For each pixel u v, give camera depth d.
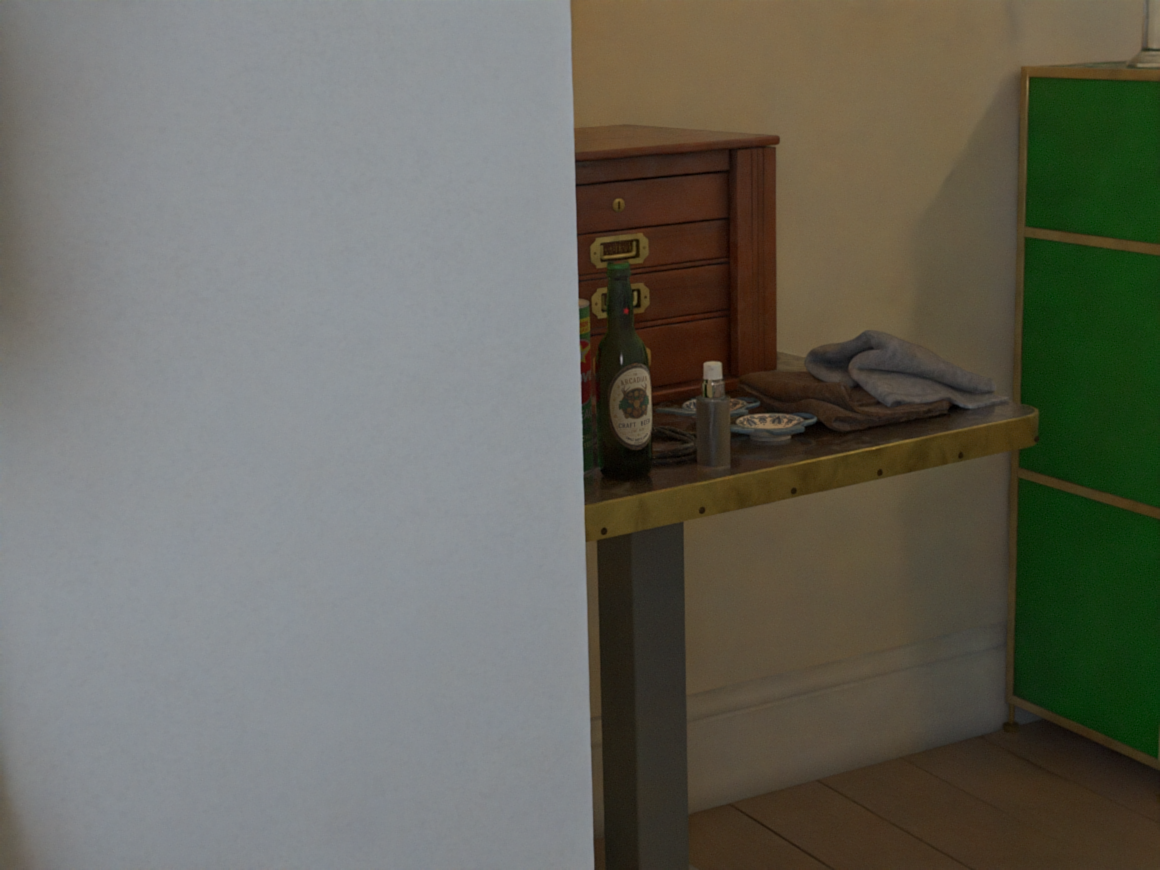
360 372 1.362
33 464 1.259
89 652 1.302
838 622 3.036
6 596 1.266
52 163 1.229
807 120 2.828
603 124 2.660
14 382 1.243
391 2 1.322
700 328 2.358
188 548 1.323
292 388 1.339
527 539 1.457
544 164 1.404
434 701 1.443
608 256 2.264
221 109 1.277
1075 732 3.209
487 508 1.434
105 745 1.320
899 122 2.913
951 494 3.104
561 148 1.409
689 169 2.297
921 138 2.939
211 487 1.323
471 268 1.391
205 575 1.333
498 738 1.477
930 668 3.126
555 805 1.515
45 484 1.265
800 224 2.857
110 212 1.253
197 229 1.284
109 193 1.251
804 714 3.008
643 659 2.338
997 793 2.977
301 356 1.338
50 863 1.316
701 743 2.918
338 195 1.329
